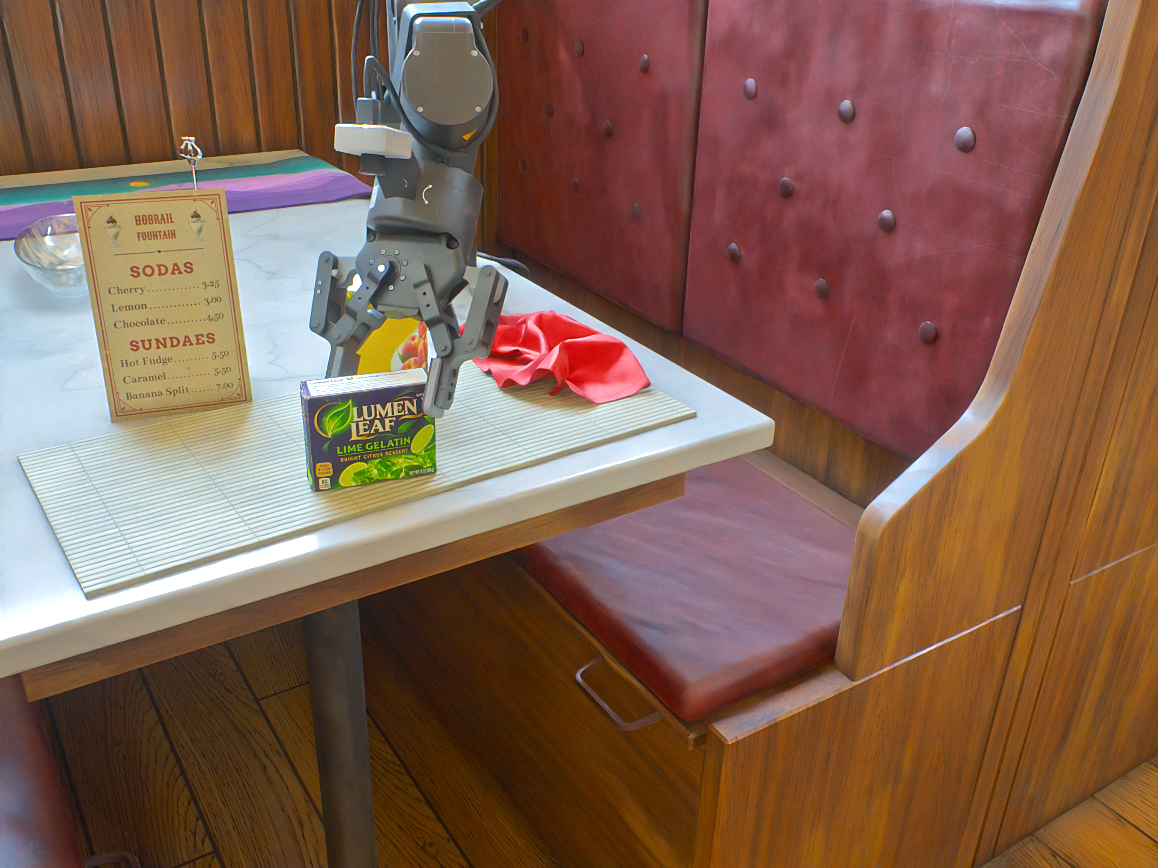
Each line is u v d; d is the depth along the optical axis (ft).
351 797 3.564
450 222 2.372
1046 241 3.142
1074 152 3.058
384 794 4.888
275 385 2.939
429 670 5.330
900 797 3.955
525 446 2.636
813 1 3.819
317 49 5.452
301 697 5.451
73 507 2.323
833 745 3.541
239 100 5.346
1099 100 2.991
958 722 3.967
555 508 2.529
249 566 2.162
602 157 5.140
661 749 3.541
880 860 4.073
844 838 3.844
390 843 4.641
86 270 2.599
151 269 2.650
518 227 5.984
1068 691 4.391
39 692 2.220
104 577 2.095
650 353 3.220
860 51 3.691
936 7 3.399
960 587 3.578
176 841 4.621
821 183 3.979
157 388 2.727
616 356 3.001
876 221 3.797
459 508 2.388
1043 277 3.156
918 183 3.608
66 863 2.611
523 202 5.875
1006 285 3.407
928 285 3.667
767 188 4.228
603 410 2.832
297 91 5.486
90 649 2.028
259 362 3.075
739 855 3.495
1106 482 3.841
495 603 4.442
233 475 2.467
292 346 3.188
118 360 2.677
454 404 2.838
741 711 3.322
